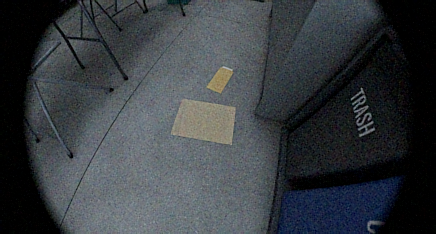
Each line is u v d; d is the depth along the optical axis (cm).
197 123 79.5
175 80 94.4
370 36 30.2
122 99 84.5
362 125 28.8
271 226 54.3
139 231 52.4
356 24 29.6
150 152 70.2
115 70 96.5
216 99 88.8
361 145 27.7
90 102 81.8
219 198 62.3
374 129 24.9
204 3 160.8
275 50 68.9
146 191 61.1
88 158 65.1
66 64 98.8
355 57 33.6
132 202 58.0
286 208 52.5
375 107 25.9
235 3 166.8
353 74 36.9
